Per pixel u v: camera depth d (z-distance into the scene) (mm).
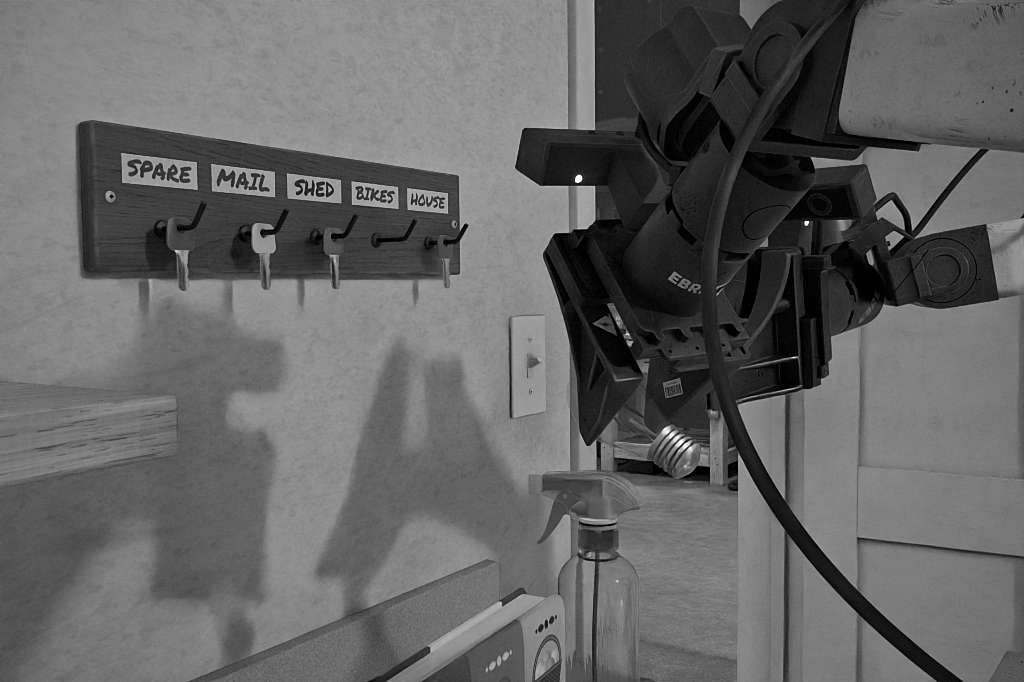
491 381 1062
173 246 673
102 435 407
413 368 951
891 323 1893
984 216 1800
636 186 568
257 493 790
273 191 775
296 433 824
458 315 1009
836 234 751
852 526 1937
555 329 1171
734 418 326
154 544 710
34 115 627
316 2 832
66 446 394
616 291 548
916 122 392
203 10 735
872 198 681
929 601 1885
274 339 801
